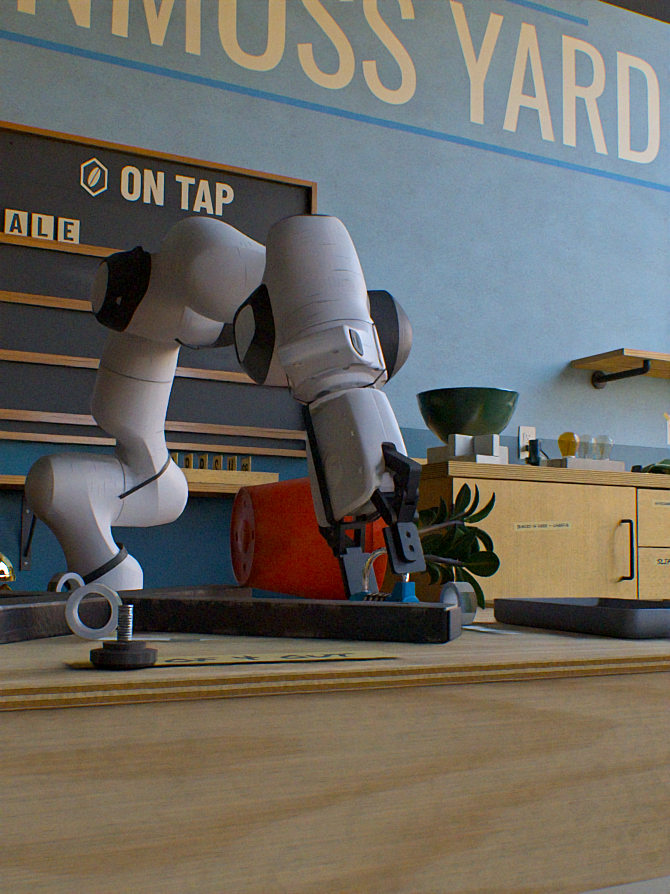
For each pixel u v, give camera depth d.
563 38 3.652
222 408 2.949
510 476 2.642
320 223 0.917
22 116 2.758
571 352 3.572
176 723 0.482
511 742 0.575
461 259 3.385
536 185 3.551
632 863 0.612
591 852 0.598
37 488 1.426
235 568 1.036
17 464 2.690
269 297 0.946
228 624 0.716
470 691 0.564
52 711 0.455
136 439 1.448
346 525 0.888
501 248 3.464
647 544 2.844
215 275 1.148
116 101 2.881
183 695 0.479
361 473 0.828
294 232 0.914
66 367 2.752
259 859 0.498
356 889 0.522
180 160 2.919
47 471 1.426
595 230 3.661
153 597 0.741
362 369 0.877
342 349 0.827
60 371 2.744
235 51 3.059
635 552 2.822
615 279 3.689
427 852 0.544
